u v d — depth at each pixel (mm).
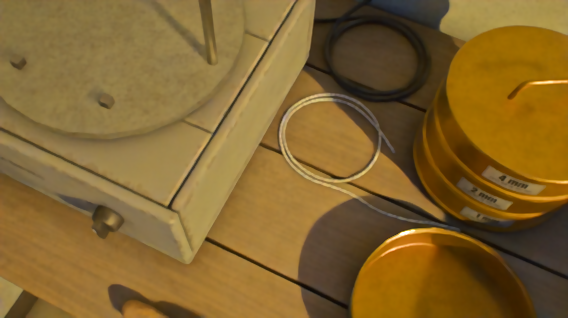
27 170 626
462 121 590
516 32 649
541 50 637
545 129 586
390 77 818
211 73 595
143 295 660
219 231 699
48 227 698
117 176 557
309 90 805
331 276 675
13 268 672
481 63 626
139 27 624
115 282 666
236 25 628
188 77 592
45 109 570
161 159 567
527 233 706
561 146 577
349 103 791
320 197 724
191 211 574
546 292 671
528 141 579
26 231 695
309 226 705
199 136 581
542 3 748
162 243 621
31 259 678
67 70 594
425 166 704
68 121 563
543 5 750
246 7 667
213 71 597
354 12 877
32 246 686
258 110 663
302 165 746
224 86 612
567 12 742
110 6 637
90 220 703
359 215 713
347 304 660
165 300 657
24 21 625
